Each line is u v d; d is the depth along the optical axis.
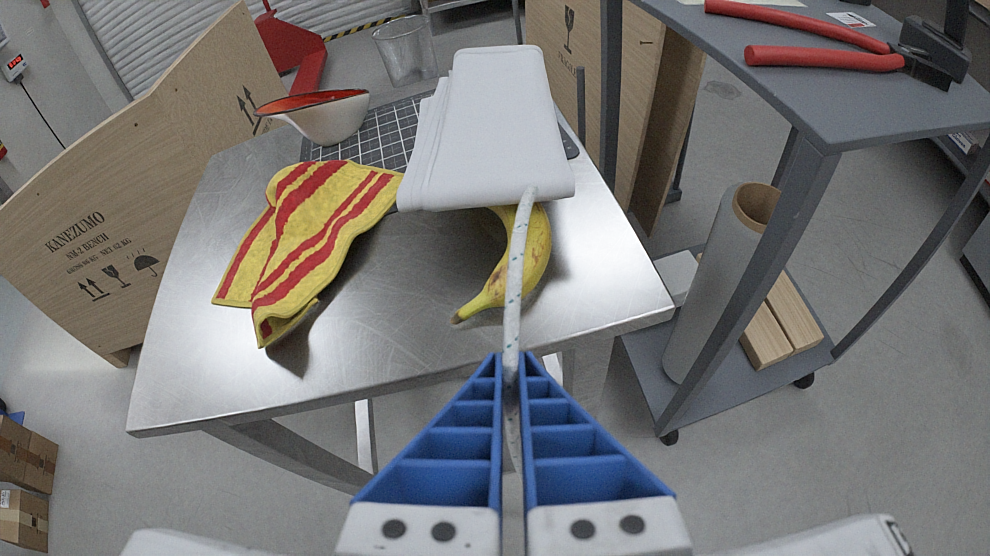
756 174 1.276
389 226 0.383
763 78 0.262
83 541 0.798
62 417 1.105
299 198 0.385
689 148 1.396
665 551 0.058
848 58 0.253
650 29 0.680
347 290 0.345
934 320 0.827
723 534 0.700
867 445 0.712
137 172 0.696
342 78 2.211
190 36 2.361
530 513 0.069
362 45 2.506
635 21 0.721
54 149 1.912
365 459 0.760
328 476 0.563
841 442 0.739
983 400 0.632
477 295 0.322
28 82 1.556
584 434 0.093
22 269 0.743
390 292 0.337
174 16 2.194
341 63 2.370
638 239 0.330
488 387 0.118
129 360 1.222
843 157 1.272
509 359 0.127
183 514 0.868
